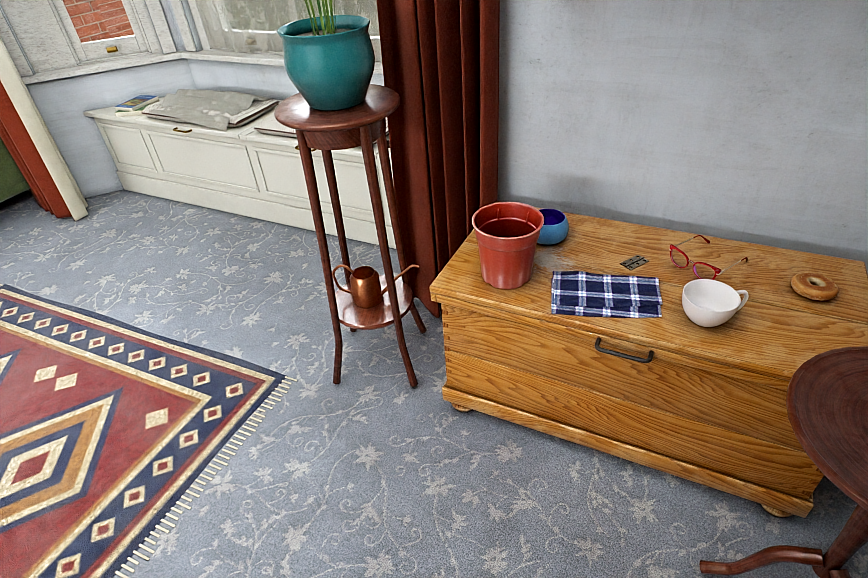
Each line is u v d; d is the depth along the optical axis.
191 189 2.696
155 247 2.456
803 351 1.055
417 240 1.814
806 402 0.836
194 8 2.590
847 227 1.330
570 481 1.392
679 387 1.173
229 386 1.729
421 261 1.842
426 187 1.595
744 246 1.347
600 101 1.409
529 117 1.519
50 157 2.500
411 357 1.788
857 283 1.207
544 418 1.425
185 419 1.633
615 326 1.146
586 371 1.266
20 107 2.348
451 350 1.437
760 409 1.114
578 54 1.365
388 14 1.416
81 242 2.535
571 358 1.263
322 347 1.854
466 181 1.537
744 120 1.290
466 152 1.485
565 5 1.312
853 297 1.170
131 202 2.836
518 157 1.608
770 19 1.156
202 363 1.822
